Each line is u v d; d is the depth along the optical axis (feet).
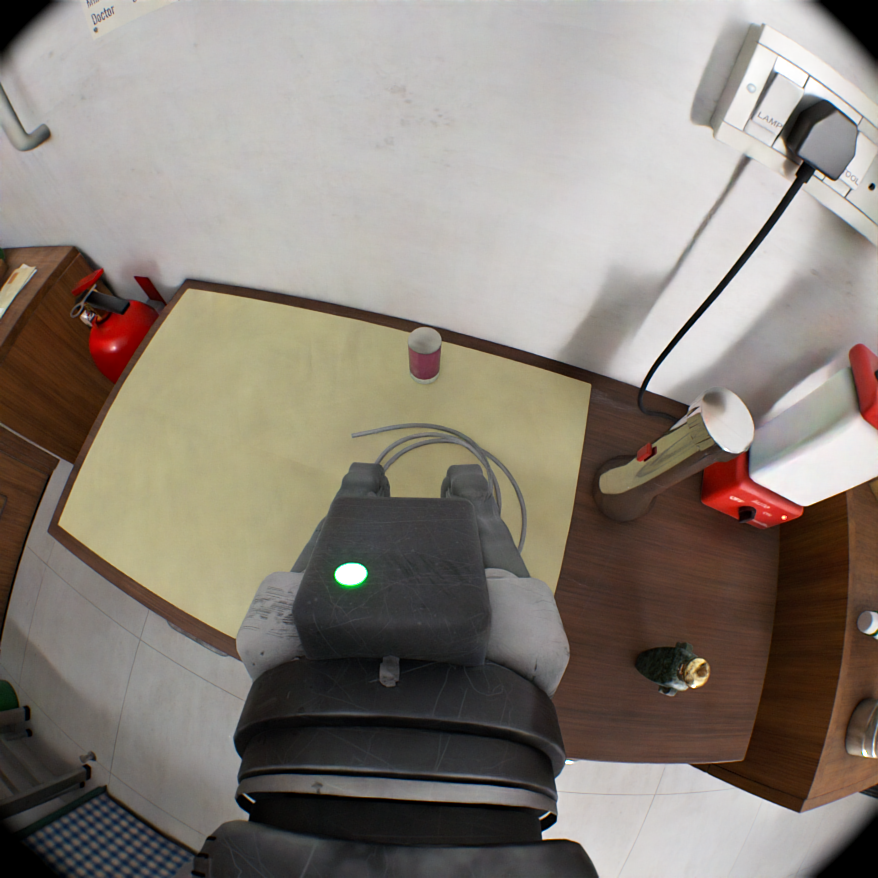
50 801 1.767
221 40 0.579
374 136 0.838
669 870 2.176
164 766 2.650
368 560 0.214
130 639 3.200
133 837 1.888
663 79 0.498
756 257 0.764
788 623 1.106
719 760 0.867
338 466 1.274
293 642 0.232
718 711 0.948
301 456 1.285
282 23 0.547
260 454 1.284
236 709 3.042
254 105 0.778
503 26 0.507
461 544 0.230
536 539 1.199
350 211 1.100
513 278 1.180
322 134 0.854
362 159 0.913
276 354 1.450
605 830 2.548
